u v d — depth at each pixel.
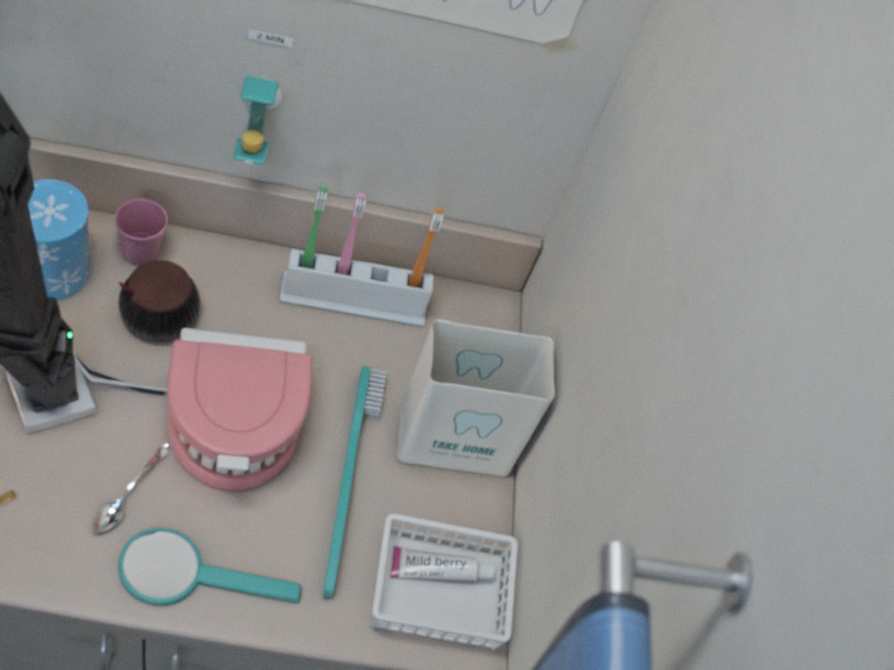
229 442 1.227
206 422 1.234
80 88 1.325
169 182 1.423
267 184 1.436
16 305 1.124
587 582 1.036
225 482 1.280
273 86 1.252
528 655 1.183
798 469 0.673
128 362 1.362
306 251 1.418
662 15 1.132
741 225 0.833
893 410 0.579
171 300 1.346
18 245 1.056
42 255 1.307
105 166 1.405
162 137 1.386
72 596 1.185
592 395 1.137
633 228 1.104
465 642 1.256
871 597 0.563
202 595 1.221
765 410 0.735
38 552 1.203
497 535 1.294
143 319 1.344
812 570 0.631
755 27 0.871
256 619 1.220
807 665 0.613
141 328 1.352
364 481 1.346
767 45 0.840
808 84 0.755
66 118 1.367
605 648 0.661
